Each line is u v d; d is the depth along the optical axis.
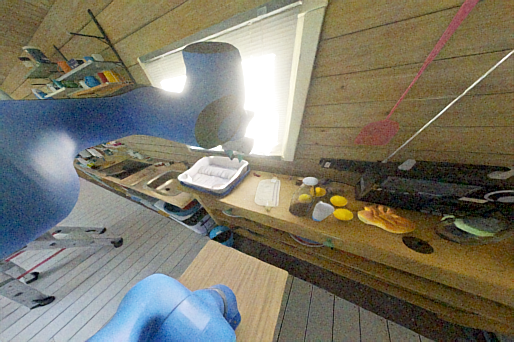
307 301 0.923
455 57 0.365
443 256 0.411
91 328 0.944
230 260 0.603
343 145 0.656
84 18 0.709
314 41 0.430
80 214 2.014
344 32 0.405
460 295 0.576
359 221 0.541
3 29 0.907
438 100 0.430
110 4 0.608
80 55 0.921
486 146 0.463
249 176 0.912
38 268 1.372
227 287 0.516
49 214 0.077
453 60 0.367
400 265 0.511
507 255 0.394
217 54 0.153
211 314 0.244
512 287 0.341
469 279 0.409
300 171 0.897
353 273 0.896
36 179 0.071
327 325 0.823
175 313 0.233
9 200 0.060
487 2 0.298
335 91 0.516
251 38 0.475
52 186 0.077
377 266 0.696
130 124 0.195
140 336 0.193
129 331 0.178
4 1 0.707
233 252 0.631
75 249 1.508
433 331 0.757
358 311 0.855
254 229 0.969
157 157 1.711
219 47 0.154
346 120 0.573
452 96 0.415
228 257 0.615
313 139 0.695
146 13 0.577
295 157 0.831
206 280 0.550
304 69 0.490
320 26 0.403
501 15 0.302
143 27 0.626
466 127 0.450
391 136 0.543
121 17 0.631
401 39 0.375
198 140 0.187
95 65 0.815
